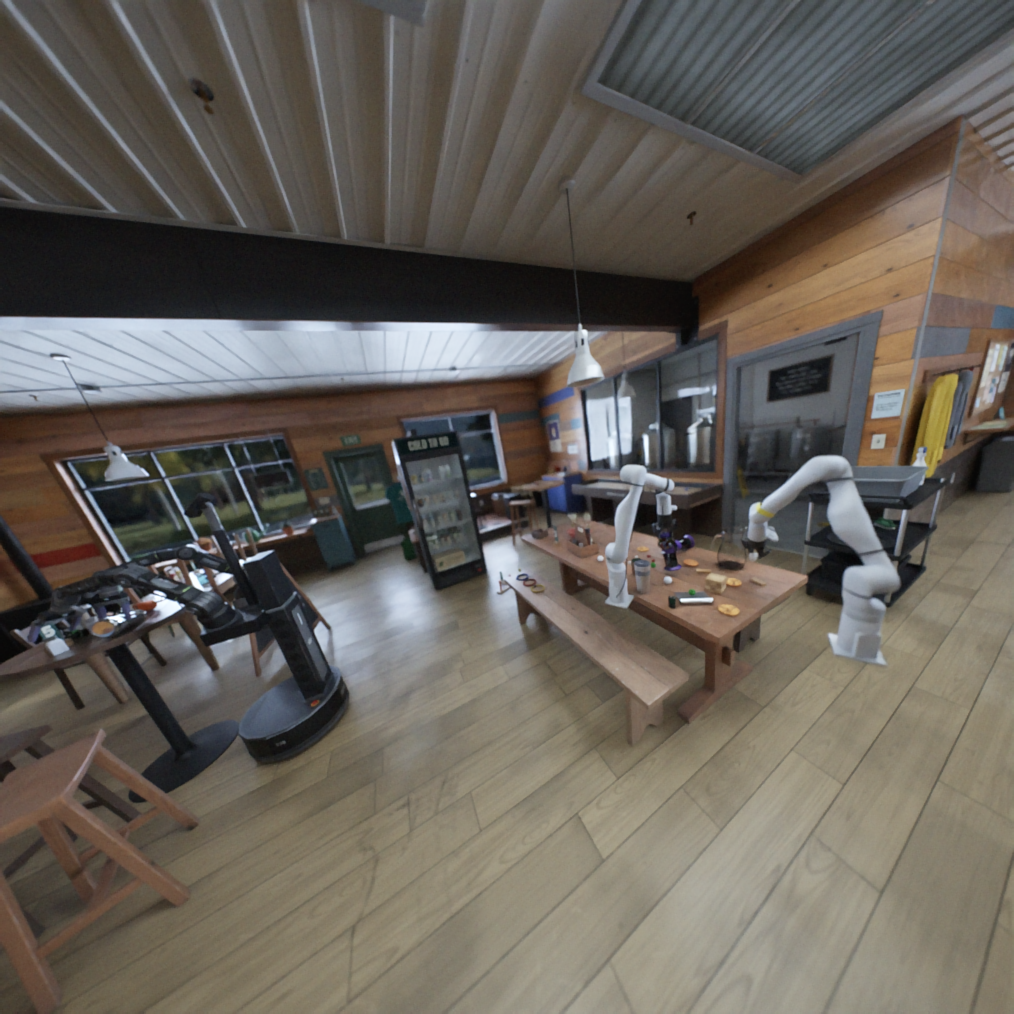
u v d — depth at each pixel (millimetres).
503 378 6360
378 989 946
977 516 3236
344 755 1759
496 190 1713
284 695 2002
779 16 1126
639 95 1318
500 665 2266
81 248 1439
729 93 1376
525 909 1056
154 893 1280
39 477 3876
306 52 1019
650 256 2677
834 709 1537
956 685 1549
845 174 2070
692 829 1185
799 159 1832
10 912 956
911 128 1791
